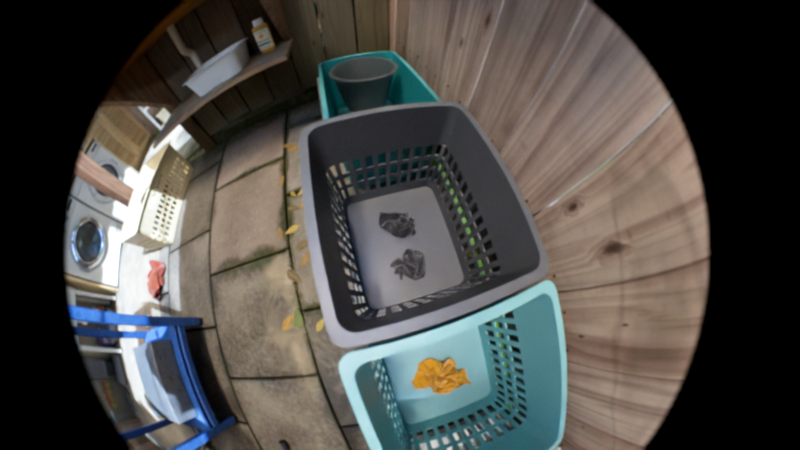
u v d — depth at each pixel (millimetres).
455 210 506
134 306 492
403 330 227
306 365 498
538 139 214
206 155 717
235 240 590
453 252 572
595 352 159
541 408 234
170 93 272
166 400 207
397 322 230
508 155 300
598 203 146
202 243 589
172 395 237
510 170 311
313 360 506
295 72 576
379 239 582
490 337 451
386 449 197
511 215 297
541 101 170
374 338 224
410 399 470
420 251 565
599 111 89
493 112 284
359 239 582
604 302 153
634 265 100
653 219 64
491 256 474
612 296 138
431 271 560
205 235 597
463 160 391
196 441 187
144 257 573
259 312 533
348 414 461
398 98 622
